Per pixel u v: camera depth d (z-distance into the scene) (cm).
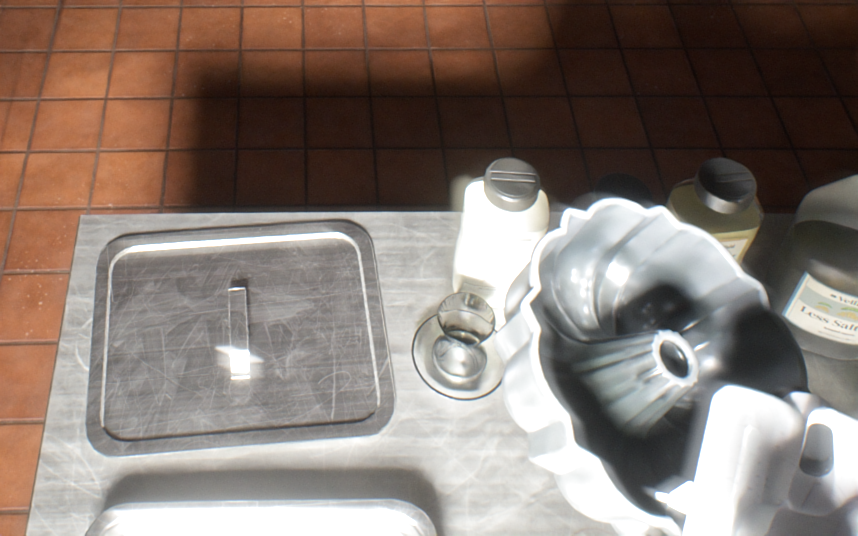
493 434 118.4
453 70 277.7
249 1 295.1
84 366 123.5
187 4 294.2
